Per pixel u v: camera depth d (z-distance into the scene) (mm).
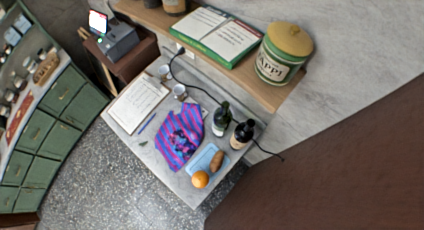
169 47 865
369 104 336
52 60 892
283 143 876
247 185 1089
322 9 244
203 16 407
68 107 1239
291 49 280
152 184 1693
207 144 865
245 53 412
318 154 460
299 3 269
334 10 226
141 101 880
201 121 866
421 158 117
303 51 282
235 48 390
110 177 1677
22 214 1227
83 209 1595
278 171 715
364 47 240
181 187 826
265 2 324
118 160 1710
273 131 857
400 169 149
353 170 260
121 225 1603
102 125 1760
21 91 861
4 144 776
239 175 1752
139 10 438
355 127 345
